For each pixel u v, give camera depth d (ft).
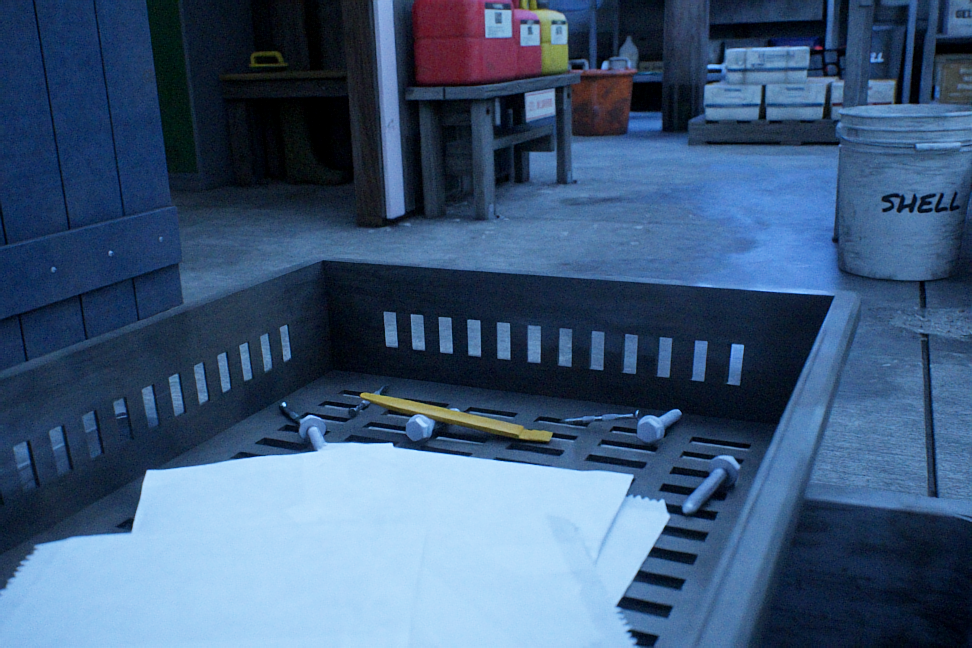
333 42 13.807
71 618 1.312
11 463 1.623
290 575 1.352
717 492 1.738
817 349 1.602
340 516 1.544
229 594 1.320
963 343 5.684
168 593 1.336
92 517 1.726
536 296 2.196
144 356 1.888
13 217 5.531
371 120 9.710
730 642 0.838
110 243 6.145
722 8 23.981
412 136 10.357
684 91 18.682
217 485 1.738
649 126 20.344
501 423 2.018
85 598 1.354
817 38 22.971
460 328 2.295
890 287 6.974
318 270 2.406
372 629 1.228
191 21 12.715
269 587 1.329
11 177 5.498
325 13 13.733
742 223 9.536
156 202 6.594
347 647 1.202
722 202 10.775
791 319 1.968
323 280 2.426
